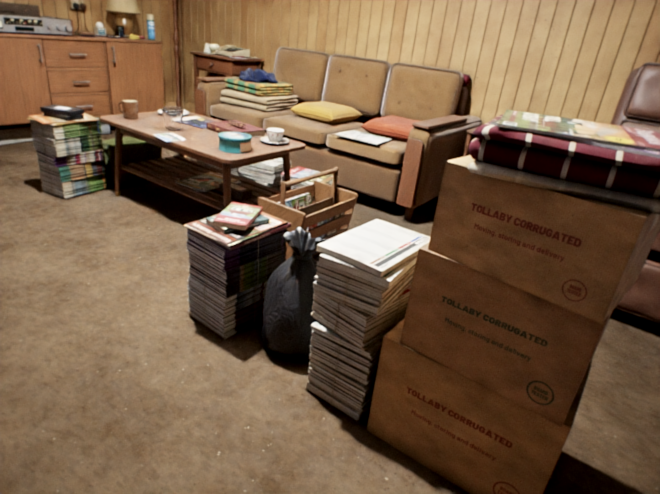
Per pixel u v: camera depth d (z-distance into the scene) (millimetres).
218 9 4285
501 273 914
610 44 2617
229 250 1446
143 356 1476
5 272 1844
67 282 1821
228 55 3929
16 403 1257
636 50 2556
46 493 1037
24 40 3193
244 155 2071
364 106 3361
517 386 970
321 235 2120
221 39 4373
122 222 2375
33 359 1416
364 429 1291
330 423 1299
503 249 899
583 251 798
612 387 1558
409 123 2834
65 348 1475
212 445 1195
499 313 949
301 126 2998
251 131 2376
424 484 1150
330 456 1199
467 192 923
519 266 885
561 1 2695
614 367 1660
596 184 771
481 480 1107
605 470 1242
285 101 3414
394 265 1145
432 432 1152
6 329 1531
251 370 1465
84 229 2260
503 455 1049
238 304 1584
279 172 2877
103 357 1454
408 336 1114
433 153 2588
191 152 2211
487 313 966
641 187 738
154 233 2294
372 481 1144
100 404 1282
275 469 1149
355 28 3521
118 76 3800
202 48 4558
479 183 900
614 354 1733
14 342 1477
